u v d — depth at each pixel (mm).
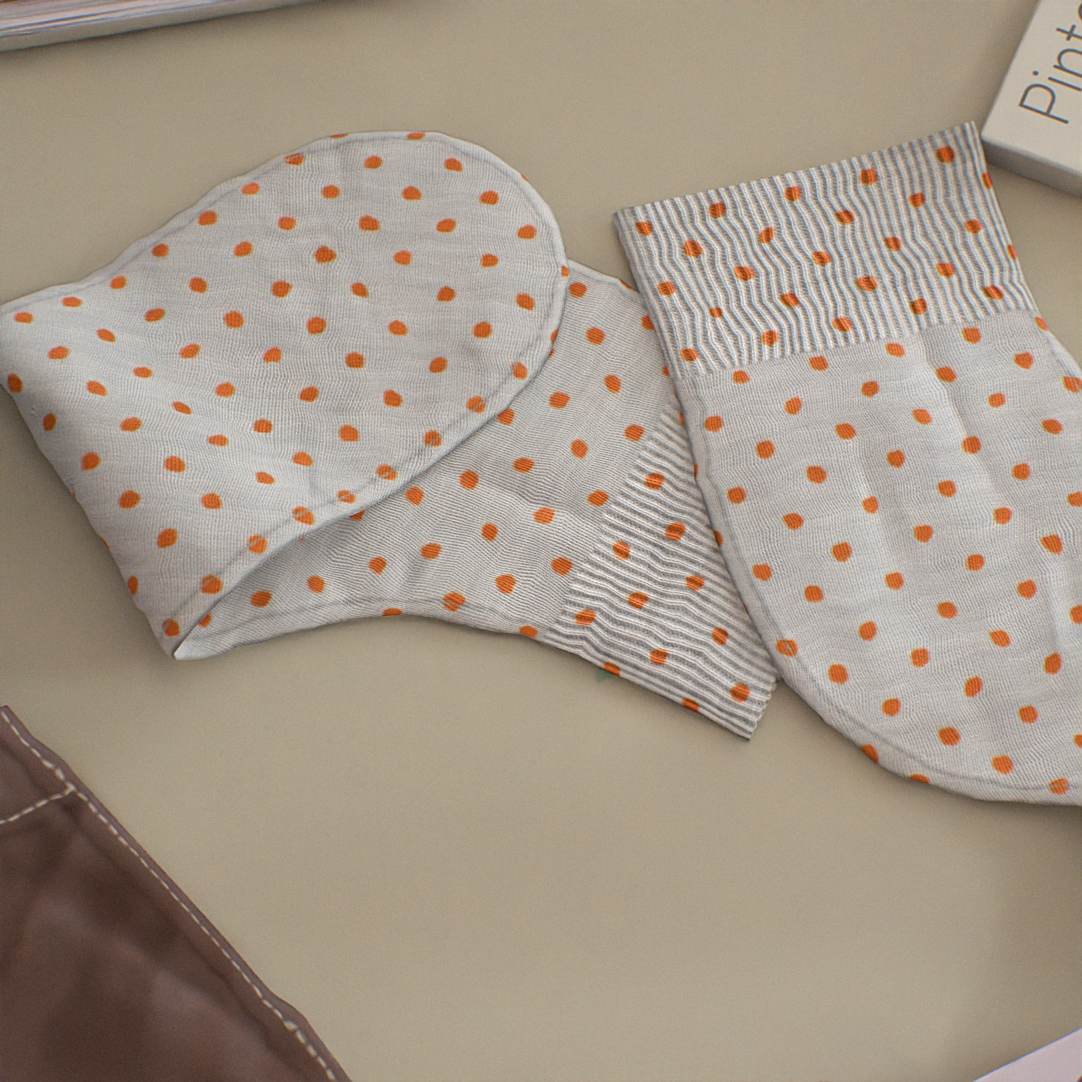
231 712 488
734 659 493
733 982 469
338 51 554
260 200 533
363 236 529
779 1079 462
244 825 479
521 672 494
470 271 525
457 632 497
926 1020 467
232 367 514
